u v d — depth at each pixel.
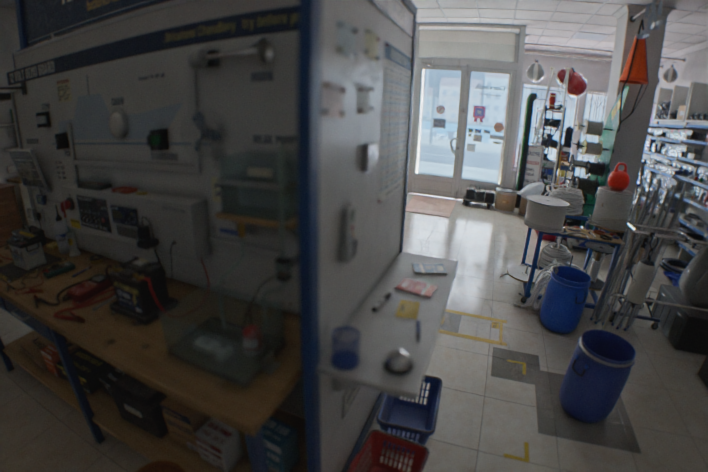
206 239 1.469
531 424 1.901
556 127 6.229
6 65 3.873
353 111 0.988
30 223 4.280
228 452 1.403
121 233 1.592
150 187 1.552
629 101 4.074
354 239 1.099
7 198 3.706
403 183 1.692
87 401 1.577
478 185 6.771
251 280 1.480
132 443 1.502
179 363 1.123
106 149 1.604
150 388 1.549
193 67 1.182
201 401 0.975
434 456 1.734
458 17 5.555
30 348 1.974
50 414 1.783
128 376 1.606
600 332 1.965
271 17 1.084
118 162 1.577
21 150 1.798
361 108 1.033
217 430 1.449
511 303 3.257
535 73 6.140
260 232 1.381
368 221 1.276
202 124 1.231
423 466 1.434
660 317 2.810
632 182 4.374
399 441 1.589
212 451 1.396
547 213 2.761
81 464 1.522
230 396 1.005
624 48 3.887
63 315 1.290
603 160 4.369
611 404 1.774
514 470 1.620
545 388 2.178
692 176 4.368
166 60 1.298
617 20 4.106
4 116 4.004
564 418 1.921
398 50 1.297
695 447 1.607
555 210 2.735
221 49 1.191
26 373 2.065
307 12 0.681
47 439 1.622
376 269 1.481
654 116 5.486
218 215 1.200
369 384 0.965
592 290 3.227
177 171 1.433
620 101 3.739
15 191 4.148
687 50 4.941
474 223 5.598
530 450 1.728
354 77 0.954
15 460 1.468
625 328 2.752
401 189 1.678
